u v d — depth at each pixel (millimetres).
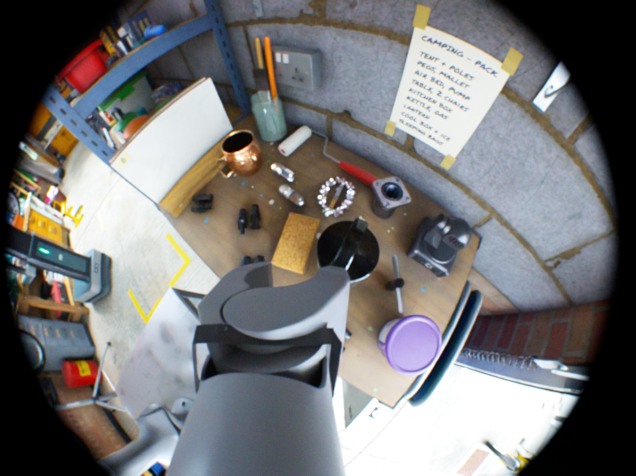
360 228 206
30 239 472
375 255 219
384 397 291
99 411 726
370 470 770
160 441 151
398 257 381
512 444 579
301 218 387
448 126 257
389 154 413
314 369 81
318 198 423
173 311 353
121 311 1222
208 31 314
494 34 85
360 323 344
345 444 877
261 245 404
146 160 305
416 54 188
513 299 426
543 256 256
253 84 459
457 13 94
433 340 255
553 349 222
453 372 987
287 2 191
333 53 267
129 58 177
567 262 199
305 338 83
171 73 602
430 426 860
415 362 246
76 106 143
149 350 322
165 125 295
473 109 200
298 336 83
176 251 1384
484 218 345
